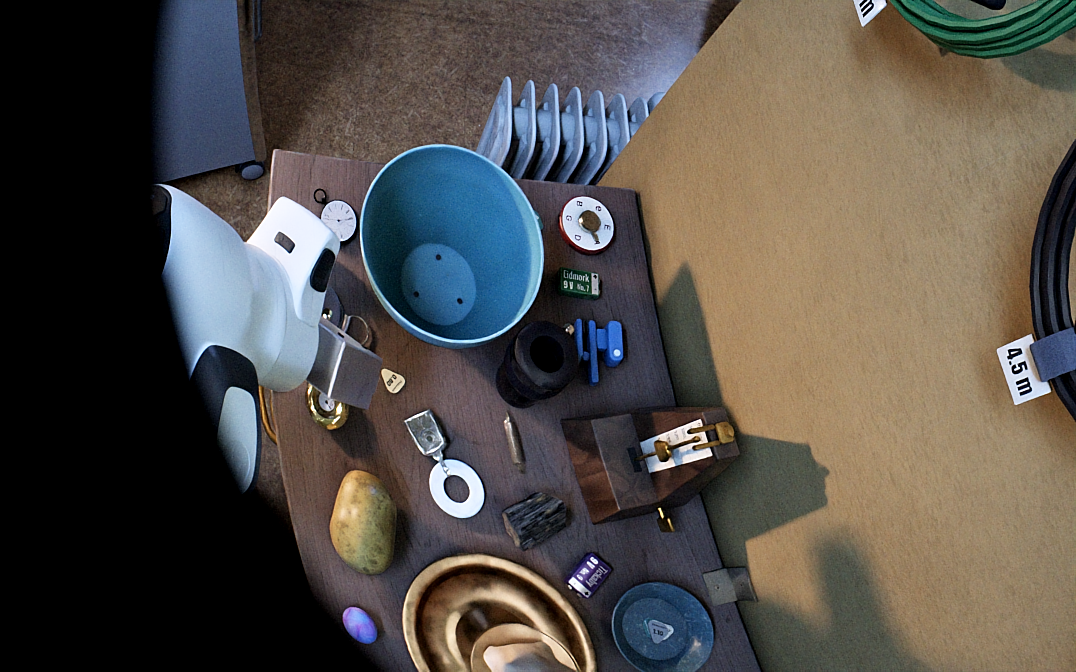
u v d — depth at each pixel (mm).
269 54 1082
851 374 514
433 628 353
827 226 551
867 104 533
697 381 675
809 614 521
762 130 628
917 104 497
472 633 370
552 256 679
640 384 675
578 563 508
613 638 483
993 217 440
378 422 445
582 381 630
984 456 420
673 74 2018
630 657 464
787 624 542
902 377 478
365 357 360
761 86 637
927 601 432
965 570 414
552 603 446
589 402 622
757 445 592
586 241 706
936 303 464
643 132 812
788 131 600
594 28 1888
